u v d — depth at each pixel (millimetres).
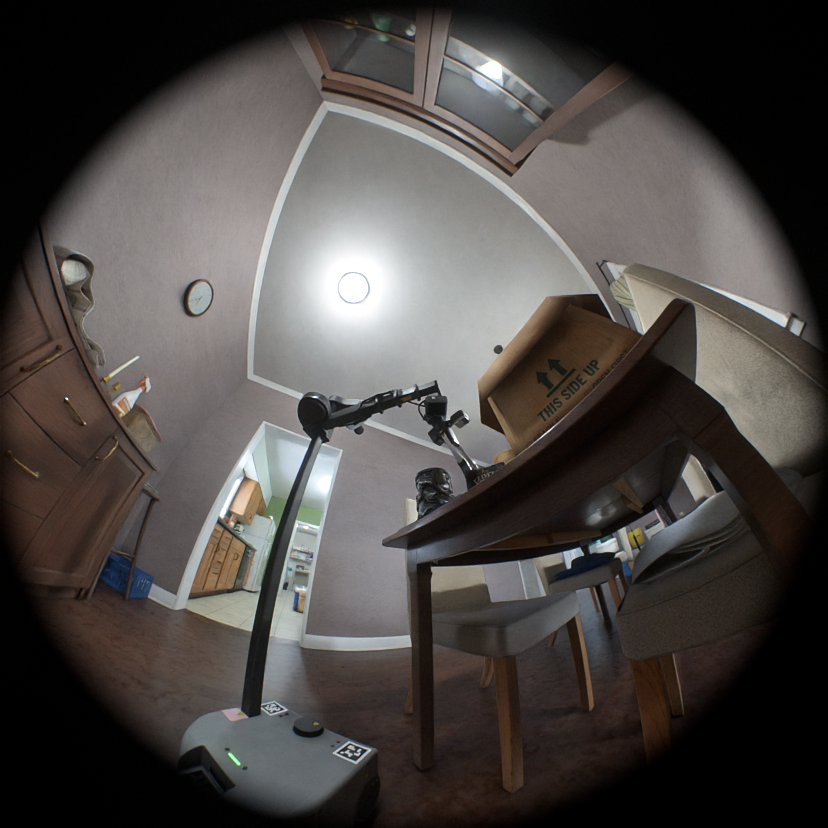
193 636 353
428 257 1450
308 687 363
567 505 236
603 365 214
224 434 1600
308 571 5564
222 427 1628
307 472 655
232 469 1456
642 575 168
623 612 118
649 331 125
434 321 1904
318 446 756
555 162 393
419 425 2954
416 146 688
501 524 336
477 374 2345
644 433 159
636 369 146
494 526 349
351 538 1674
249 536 3010
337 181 892
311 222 1139
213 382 1491
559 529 668
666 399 135
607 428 215
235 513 2610
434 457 3107
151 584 450
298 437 2138
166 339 723
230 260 935
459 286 1637
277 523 4243
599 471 209
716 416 69
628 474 351
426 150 714
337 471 2105
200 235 541
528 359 377
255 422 1911
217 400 1667
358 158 751
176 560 703
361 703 322
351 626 1093
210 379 1424
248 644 566
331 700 310
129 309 360
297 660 588
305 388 2460
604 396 180
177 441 1133
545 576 951
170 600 489
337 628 1036
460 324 1917
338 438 2422
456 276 1568
